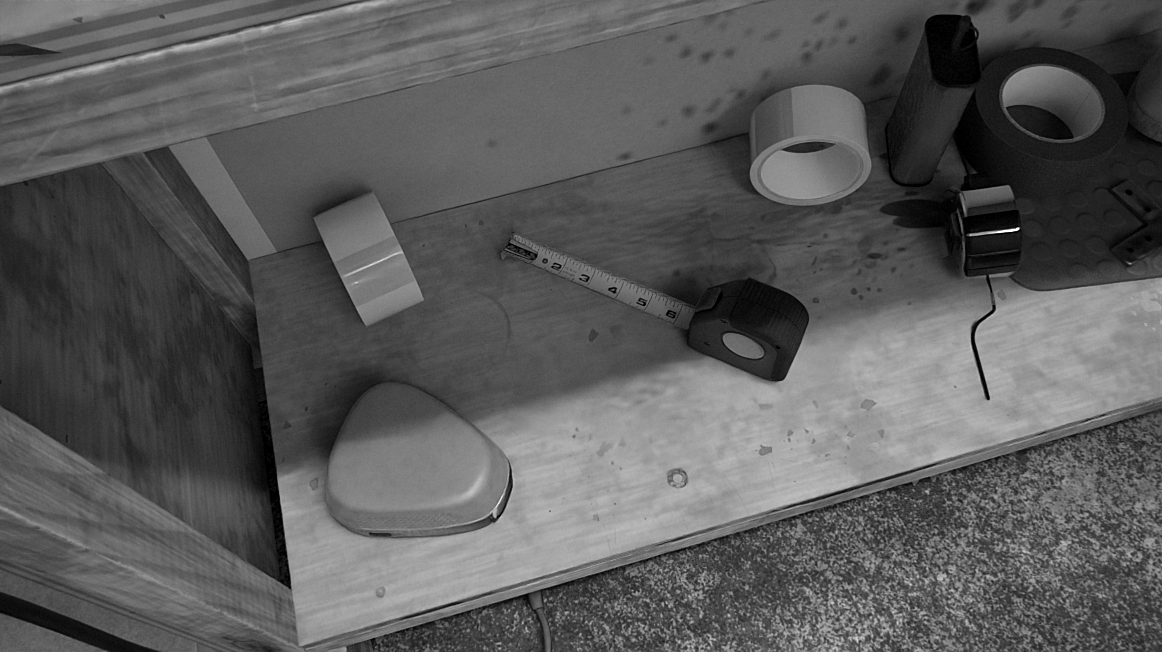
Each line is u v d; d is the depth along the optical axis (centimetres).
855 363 71.7
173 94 19.5
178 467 58.3
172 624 52.2
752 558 88.1
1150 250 74.0
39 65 18.0
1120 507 88.8
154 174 60.8
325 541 67.1
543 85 69.9
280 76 19.8
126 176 60.3
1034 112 81.2
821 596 86.2
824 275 75.3
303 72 19.9
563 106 72.5
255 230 75.3
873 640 84.3
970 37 69.9
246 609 55.6
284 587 64.2
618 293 74.2
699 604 86.4
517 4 19.9
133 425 53.3
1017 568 86.6
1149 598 84.9
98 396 49.8
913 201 78.0
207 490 62.2
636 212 78.8
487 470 63.2
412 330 74.6
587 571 67.7
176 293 66.5
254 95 20.1
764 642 84.6
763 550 88.4
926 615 85.1
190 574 48.7
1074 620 84.3
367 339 74.4
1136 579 85.7
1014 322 72.7
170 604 48.1
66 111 19.1
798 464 68.2
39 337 45.2
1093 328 72.1
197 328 69.1
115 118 19.6
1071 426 69.9
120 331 55.0
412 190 76.4
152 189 62.0
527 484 68.4
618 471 68.5
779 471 68.0
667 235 77.6
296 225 76.3
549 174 79.6
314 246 78.6
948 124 71.6
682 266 76.2
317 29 19.0
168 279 65.6
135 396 54.6
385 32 19.6
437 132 71.2
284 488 69.0
